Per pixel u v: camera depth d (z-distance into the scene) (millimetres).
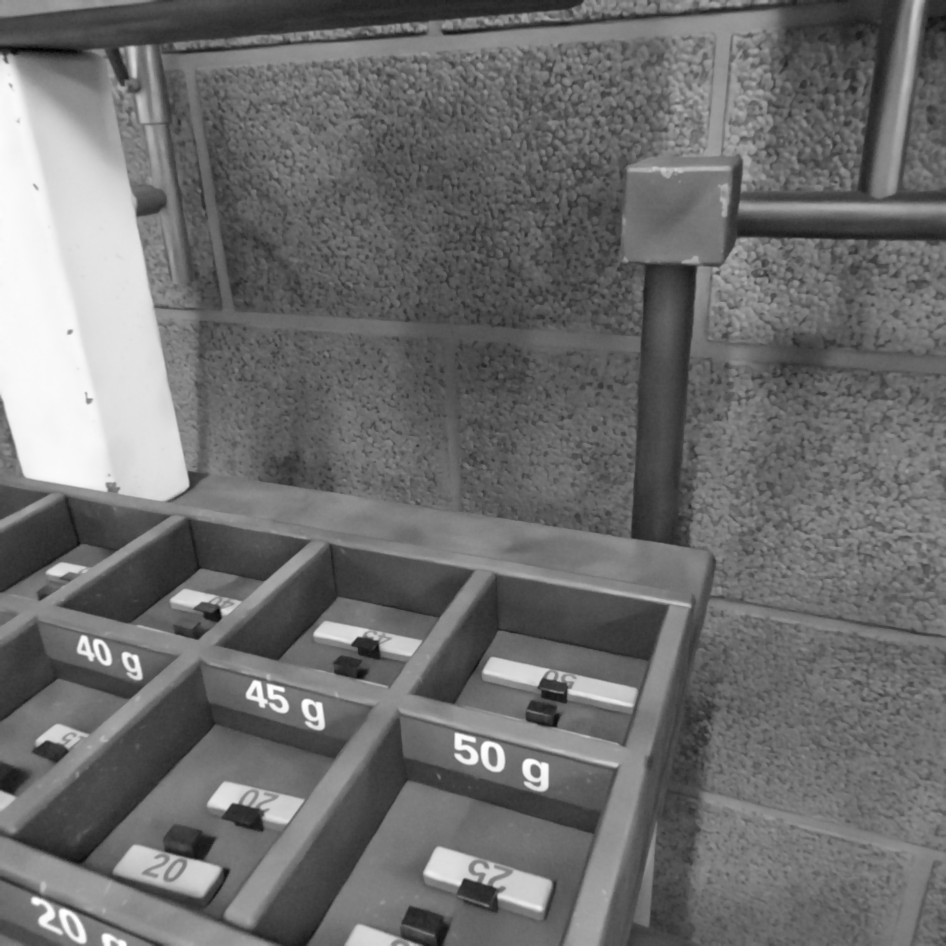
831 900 811
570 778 284
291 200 728
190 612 432
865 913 801
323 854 261
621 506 723
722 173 437
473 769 301
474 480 771
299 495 562
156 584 441
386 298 731
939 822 730
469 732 295
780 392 631
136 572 426
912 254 561
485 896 260
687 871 868
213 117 725
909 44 424
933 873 753
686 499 696
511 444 740
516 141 633
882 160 434
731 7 545
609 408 690
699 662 759
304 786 319
